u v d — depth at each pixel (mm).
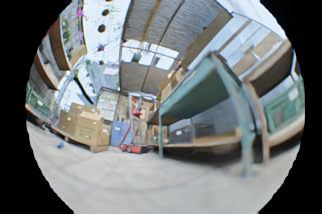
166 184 320
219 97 840
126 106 3466
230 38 871
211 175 346
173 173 499
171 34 1558
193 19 1119
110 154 943
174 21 1213
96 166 358
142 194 204
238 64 842
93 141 766
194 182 310
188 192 219
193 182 312
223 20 710
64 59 471
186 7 821
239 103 313
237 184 142
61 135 600
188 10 898
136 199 159
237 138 305
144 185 293
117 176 331
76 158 292
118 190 192
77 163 235
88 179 158
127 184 268
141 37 1408
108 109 2948
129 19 1002
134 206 113
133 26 1205
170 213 94
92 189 109
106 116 2810
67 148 343
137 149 1464
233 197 80
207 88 703
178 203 148
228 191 130
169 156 1364
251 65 623
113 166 492
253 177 110
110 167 447
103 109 2841
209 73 542
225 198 98
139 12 891
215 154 973
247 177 139
